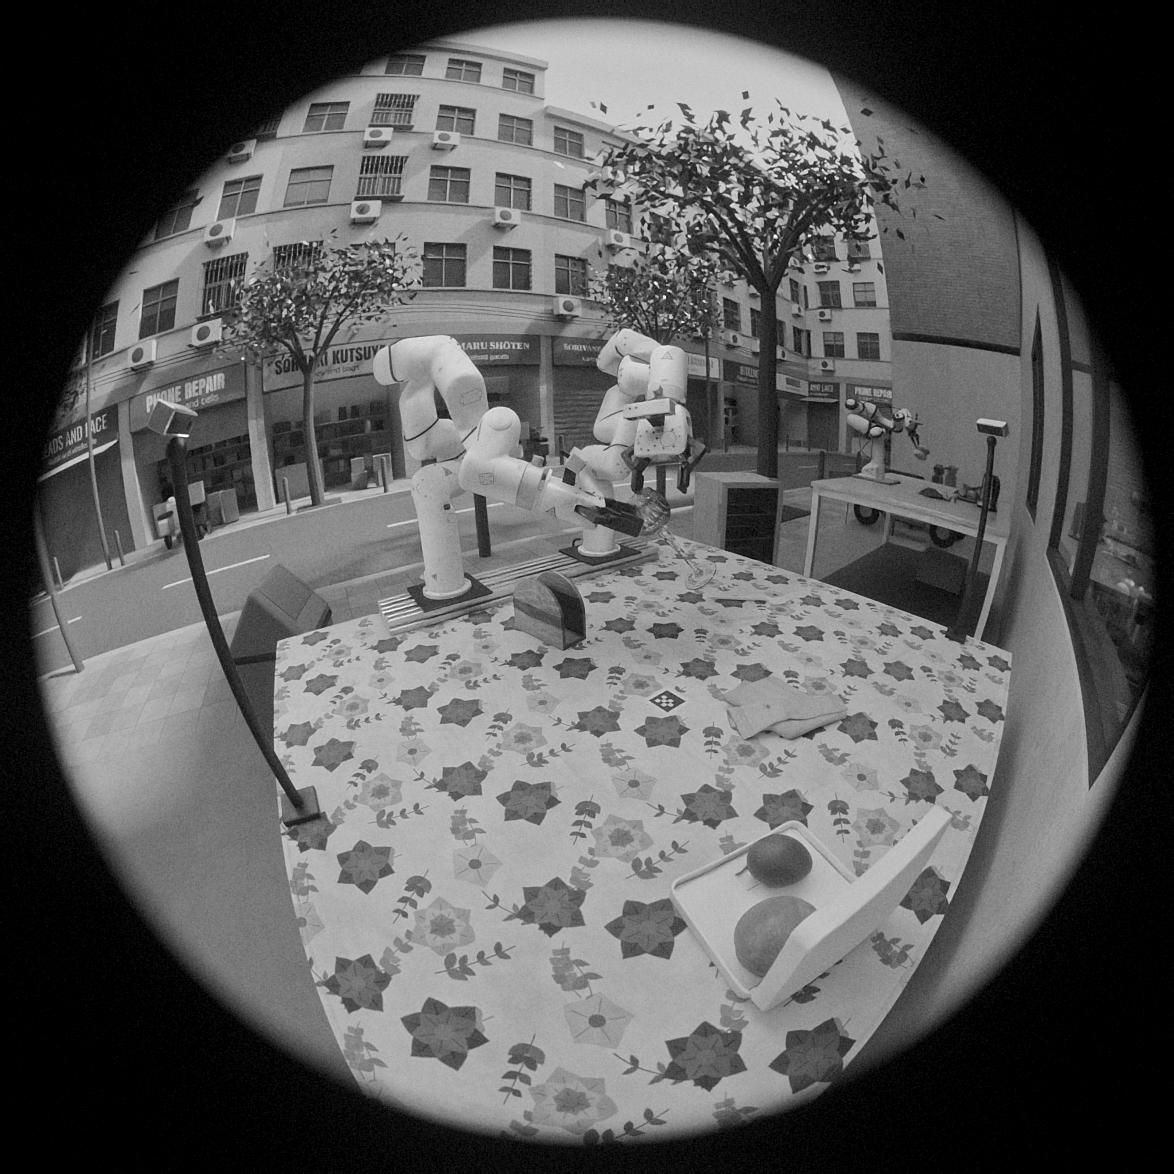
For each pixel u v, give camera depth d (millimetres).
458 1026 213
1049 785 300
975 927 258
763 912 265
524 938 319
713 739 605
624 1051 198
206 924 616
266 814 1169
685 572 1260
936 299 4123
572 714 679
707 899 348
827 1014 193
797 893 333
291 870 343
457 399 737
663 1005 243
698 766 555
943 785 423
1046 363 990
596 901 365
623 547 1343
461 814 478
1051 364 856
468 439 783
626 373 816
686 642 884
